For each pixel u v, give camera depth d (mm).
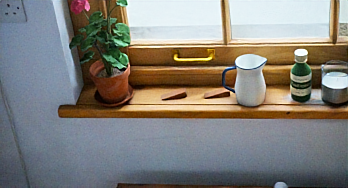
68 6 1855
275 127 1868
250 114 1817
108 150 1995
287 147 1901
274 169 1951
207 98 1873
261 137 1893
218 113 1830
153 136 1943
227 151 1937
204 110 1834
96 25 1769
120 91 1866
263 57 1876
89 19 1789
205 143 1932
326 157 1902
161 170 2011
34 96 1920
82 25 1881
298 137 1876
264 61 1794
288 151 1908
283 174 1957
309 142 1881
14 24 1795
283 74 1877
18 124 1986
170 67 1917
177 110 1846
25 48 1833
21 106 1947
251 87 1790
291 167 1938
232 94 1878
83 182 2081
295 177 1957
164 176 2023
